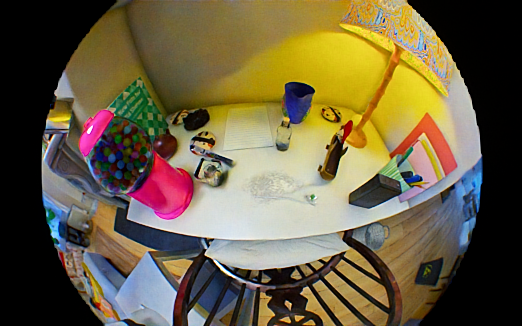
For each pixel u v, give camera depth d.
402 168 0.246
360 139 0.361
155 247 0.843
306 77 0.386
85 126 0.059
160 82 0.346
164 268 0.257
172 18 0.148
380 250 0.775
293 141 0.380
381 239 0.657
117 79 0.170
